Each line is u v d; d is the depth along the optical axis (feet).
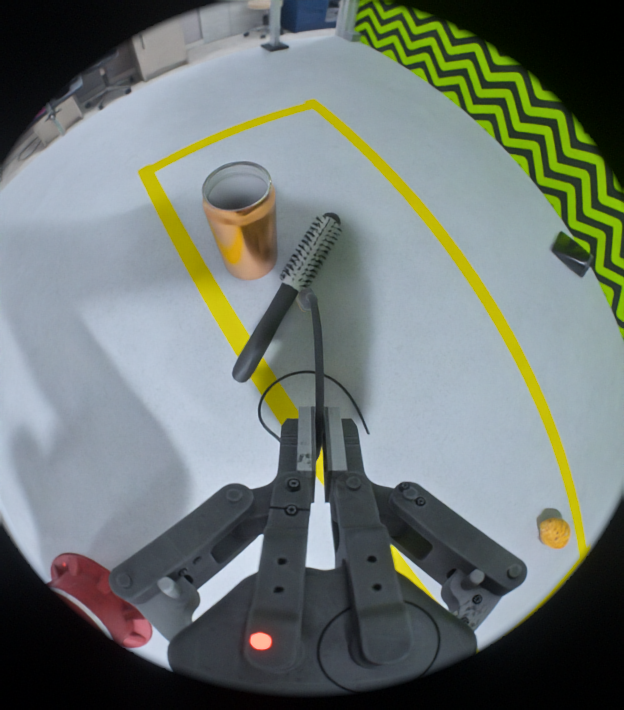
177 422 1.218
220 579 1.075
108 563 1.031
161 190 1.447
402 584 0.212
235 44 5.987
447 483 1.220
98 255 1.353
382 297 1.378
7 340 1.221
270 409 1.253
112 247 1.365
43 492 1.072
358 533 0.249
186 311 1.317
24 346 1.225
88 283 1.319
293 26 5.992
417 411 1.282
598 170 1.055
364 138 1.597
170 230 1.396
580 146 1.077
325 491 0.366
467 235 1.489
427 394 1.300
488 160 1.661
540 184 1.624
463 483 1.222
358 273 1.396
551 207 1.635
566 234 1.517
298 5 5.003
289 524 0.274
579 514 1.181
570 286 1.494
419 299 1.388
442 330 1.364
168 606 0.195
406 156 1.586
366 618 0.167
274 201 0.951
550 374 1.357
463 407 1.296
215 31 5.664
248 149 1.529
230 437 1.220
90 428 1.178
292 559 0.226
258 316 1.329
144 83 5.443
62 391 1.200
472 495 1.210
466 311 1.392
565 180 1.383
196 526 0.263
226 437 1.219
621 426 1.318
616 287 1.377
